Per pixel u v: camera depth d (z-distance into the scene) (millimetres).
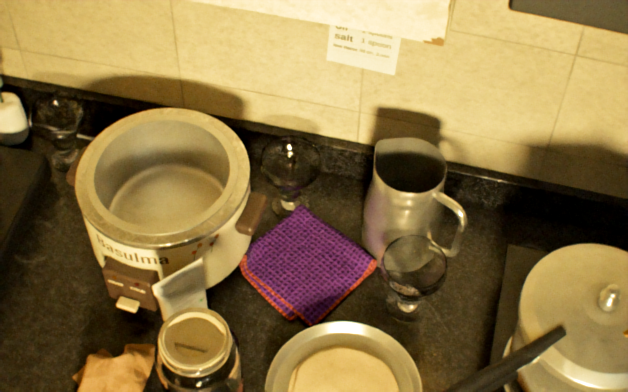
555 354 1040
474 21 1224
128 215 1386
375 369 1270
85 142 1560
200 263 1195
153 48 1423
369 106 1406
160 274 1286
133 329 1335
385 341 1299
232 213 1267
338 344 1301
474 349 1324
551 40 1214
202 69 1434
